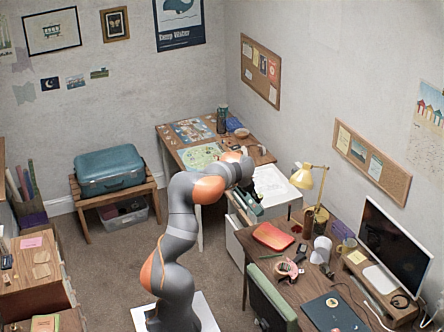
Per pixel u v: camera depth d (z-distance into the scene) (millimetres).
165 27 3552
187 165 3338
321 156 2829
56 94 3463
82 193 3472
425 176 1979
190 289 1882
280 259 2503
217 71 3946
